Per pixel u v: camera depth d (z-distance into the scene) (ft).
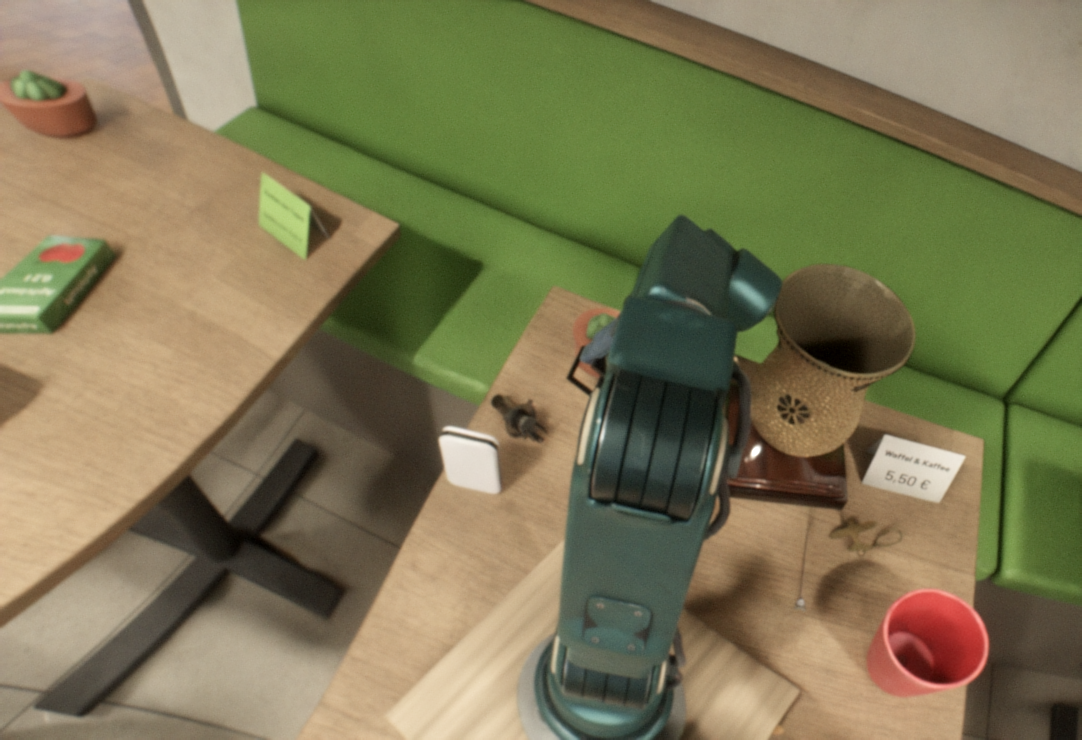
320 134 4.161
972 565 2.800
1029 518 4.197
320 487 3.994
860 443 3.037
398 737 1.626
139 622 3.024
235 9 3.861
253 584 3.417
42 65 5.236
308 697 3.169
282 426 4.131
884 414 3.189
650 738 1.634
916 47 3.626
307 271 2.528
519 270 4.104
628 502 1.027
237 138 3.833
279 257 2.506
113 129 2.550
